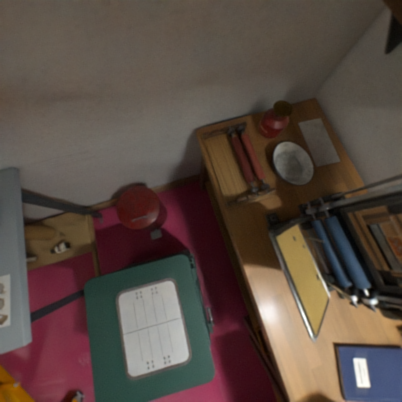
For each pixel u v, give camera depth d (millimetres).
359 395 521
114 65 441
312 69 663
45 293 1296
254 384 1163
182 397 1147
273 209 672
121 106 564
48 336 1231
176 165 1115
